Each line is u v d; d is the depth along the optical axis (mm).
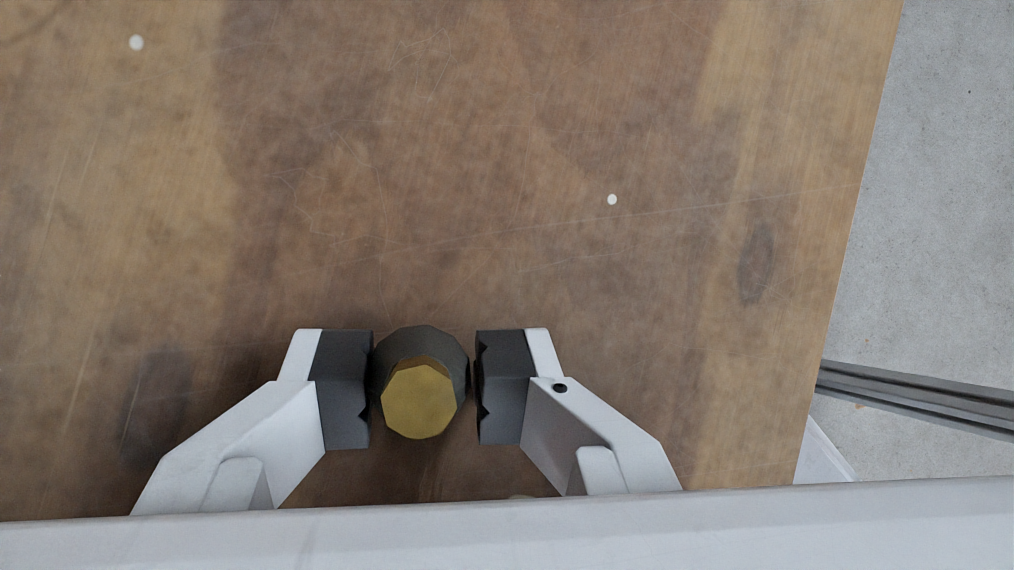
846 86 143
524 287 129
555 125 131
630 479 71
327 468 122
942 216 1139
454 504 58
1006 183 1163
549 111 131
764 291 138
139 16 118
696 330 135
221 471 67
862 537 57
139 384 117
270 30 122
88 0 117
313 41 123
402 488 124
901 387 623
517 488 128
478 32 129
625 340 133
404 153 126
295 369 87
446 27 128
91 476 115
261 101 121
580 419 81
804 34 142
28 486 113
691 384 135
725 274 137
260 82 121
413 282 126
